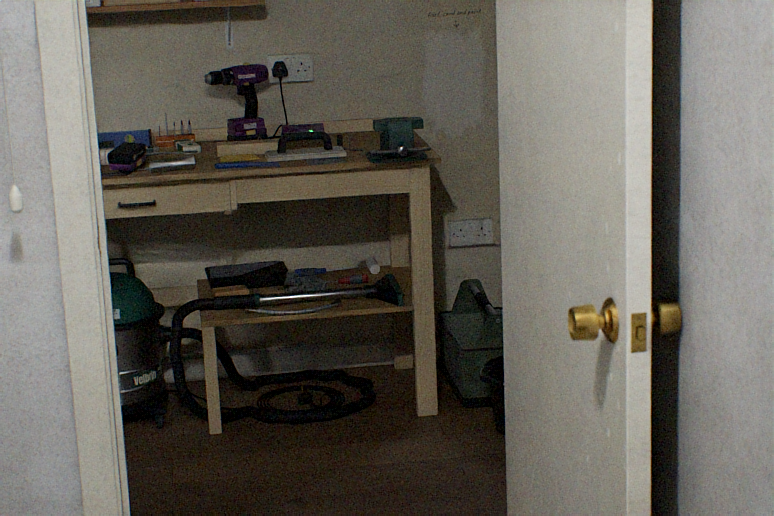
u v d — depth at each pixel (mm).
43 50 2624
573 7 2230
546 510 2639
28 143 2673
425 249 4674
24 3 2616
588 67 2176
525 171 2599
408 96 5110
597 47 2125
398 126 4466
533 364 2650
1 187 2684
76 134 2668
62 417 2800
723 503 2043
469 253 5272
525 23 2520
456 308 5227
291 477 4363
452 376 5028
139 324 4699
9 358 2759
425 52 5083
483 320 5252
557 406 2506
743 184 1883
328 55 5038
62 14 2615
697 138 2037
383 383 5122
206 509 4168
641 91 2014
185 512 4154
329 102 5076
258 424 4790
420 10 5047
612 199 2110
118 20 4913
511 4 2607
